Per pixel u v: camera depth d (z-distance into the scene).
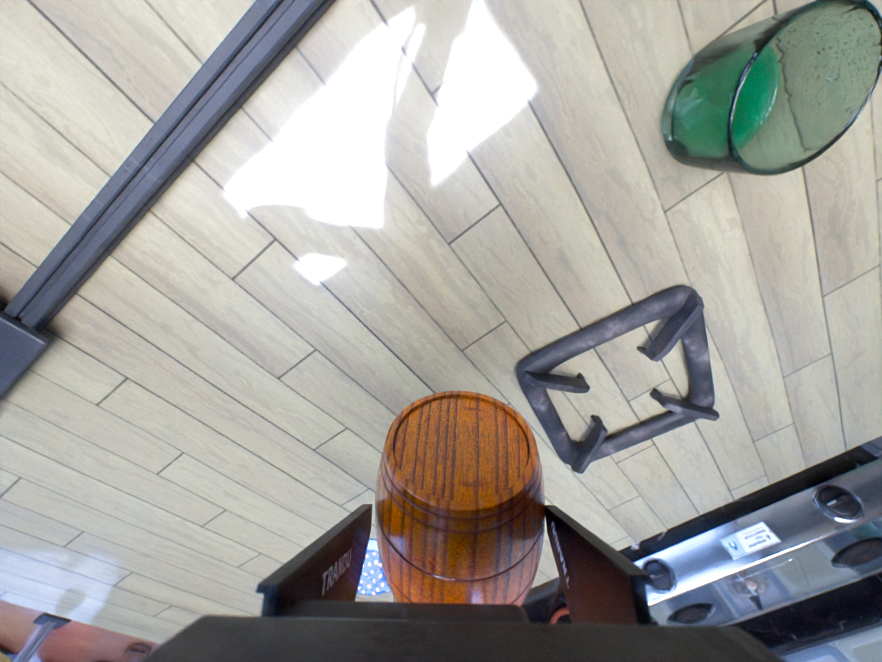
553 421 0.353
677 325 0.295
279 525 0.430
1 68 0.196
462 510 0.109
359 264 0.270
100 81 0.202
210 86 0.194
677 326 0.295
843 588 0.815
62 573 0.445
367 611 0.067
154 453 0.353
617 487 0.447
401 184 0.244
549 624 0.056
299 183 0.238
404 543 0.120
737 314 0.324
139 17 0.190
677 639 0.052
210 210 0.242
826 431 0.424
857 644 0.760
